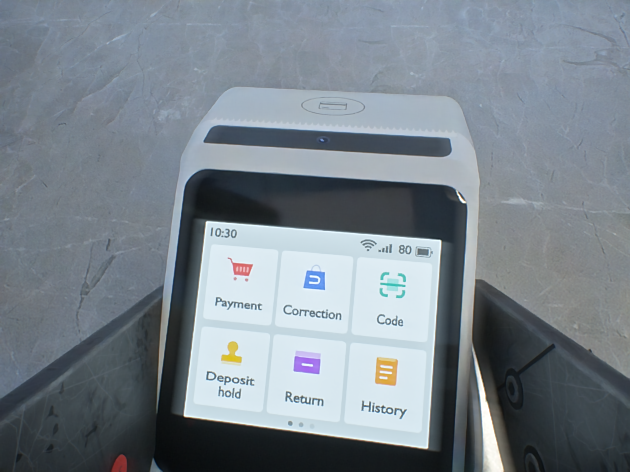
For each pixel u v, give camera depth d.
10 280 0.163
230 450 0.099
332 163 0.101
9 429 0.055
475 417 0.098
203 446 0.100
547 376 0.077
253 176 0.105
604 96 0.175
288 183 0.104
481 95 0.179
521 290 0.148
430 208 0.100
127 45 0.204
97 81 0.197
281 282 0.102
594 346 0.140
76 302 0.158
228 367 0.101
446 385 0.096
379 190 0.101
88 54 0.203
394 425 0.096
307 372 0.099
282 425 0.098
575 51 0.184
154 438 0.101
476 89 0.181
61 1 0.218
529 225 0.157
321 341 0.099
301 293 0.101
